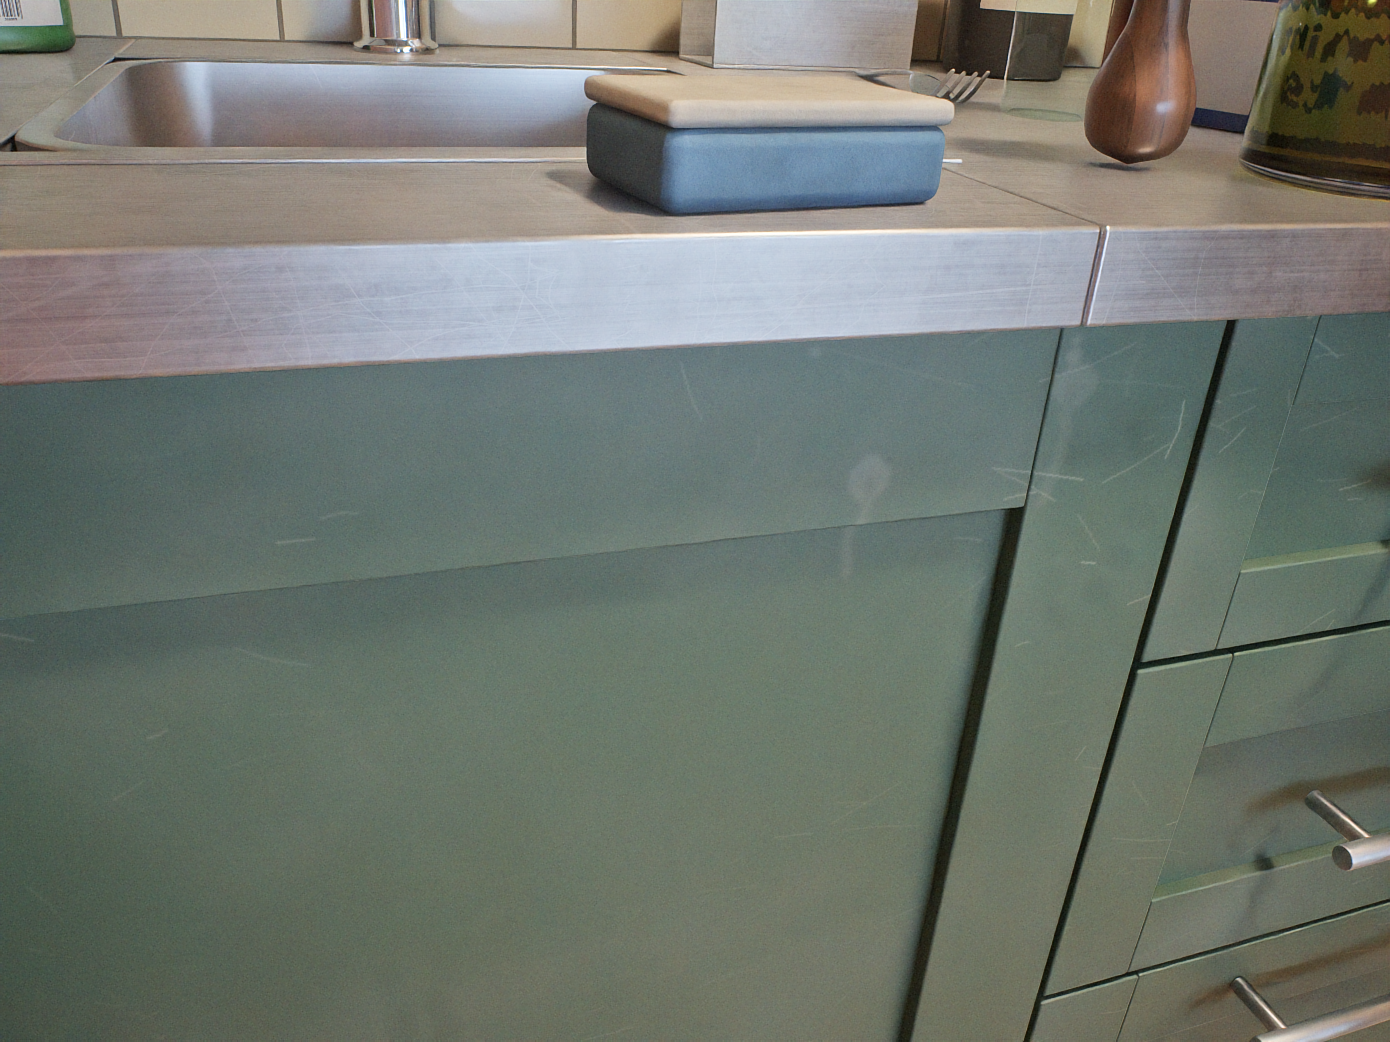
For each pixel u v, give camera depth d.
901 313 0.322
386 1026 0.424
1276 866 0.566
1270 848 0.568
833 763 0.437
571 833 0.409
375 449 0.311
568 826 0.407
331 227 0.275
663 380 0.330
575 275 0.286
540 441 0.326
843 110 0.314
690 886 0.442
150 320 0.258
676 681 0.393
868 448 0.364
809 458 0.359
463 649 0.359
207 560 0.309
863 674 0.420
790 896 0.464
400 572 0.330
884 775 0.449
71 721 0.326
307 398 0.298
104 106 0.484
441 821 0.387
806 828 0.448
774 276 0.304
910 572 0.405
